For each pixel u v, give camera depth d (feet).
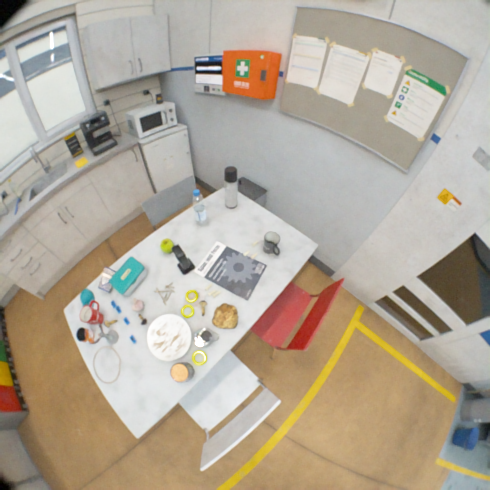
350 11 1.048
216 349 2.170
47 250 3.468
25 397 1.794
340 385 3.913
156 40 2.718
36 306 3.599
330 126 2.827
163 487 1.866
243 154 4.831
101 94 3.309
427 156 2.003
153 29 2.353
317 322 2.383
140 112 3.985
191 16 2.134
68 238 4.026
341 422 3.324
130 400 1.587
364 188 3.243
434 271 4.647
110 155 3.825
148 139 4.575
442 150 1.757
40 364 2.677
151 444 2.554
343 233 4.345
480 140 1.174
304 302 3.650
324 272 5.815
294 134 3.469
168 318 2.258
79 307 2.095
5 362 1.809
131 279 2.314
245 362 4.130
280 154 4.070
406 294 4.894
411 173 2.385
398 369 4.122
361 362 4.276
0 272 2.044
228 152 5.152
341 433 3.142
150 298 2.415
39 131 2.394
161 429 2.854
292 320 3.420
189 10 1.983
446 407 3.124
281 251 3.131
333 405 3.604
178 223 3.238
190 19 2.218
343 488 2.110
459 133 1.387
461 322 2.898
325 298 2.805
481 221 1.761
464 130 1.297
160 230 3.108
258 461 2.696
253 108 3.577
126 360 1.871
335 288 2.718
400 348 4.506
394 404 3.502
